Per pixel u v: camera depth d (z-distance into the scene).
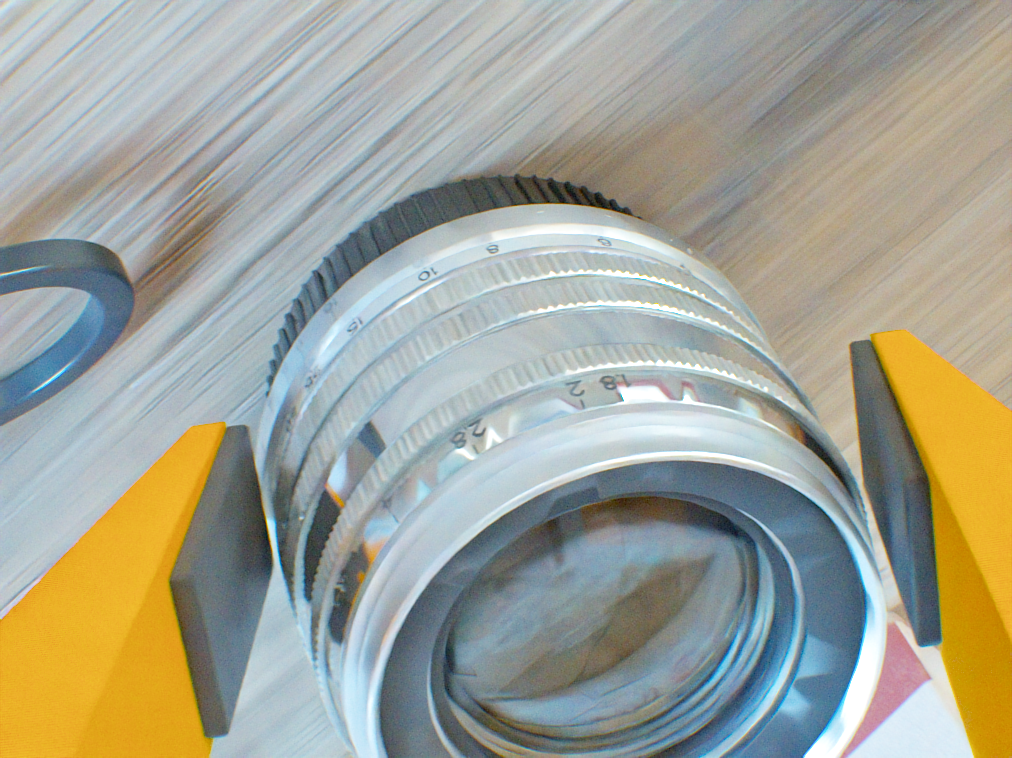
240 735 0.228
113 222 0.197
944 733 0.223
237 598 0.178
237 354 0.207
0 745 0.134
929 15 0.207
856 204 0.215
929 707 0.227
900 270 0.220
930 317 0.224
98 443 0.208
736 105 0.207
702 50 0.203
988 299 0.225
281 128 0.197
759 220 0.214
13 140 0.191
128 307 0.193
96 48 0.189
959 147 0.215
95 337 0.195
